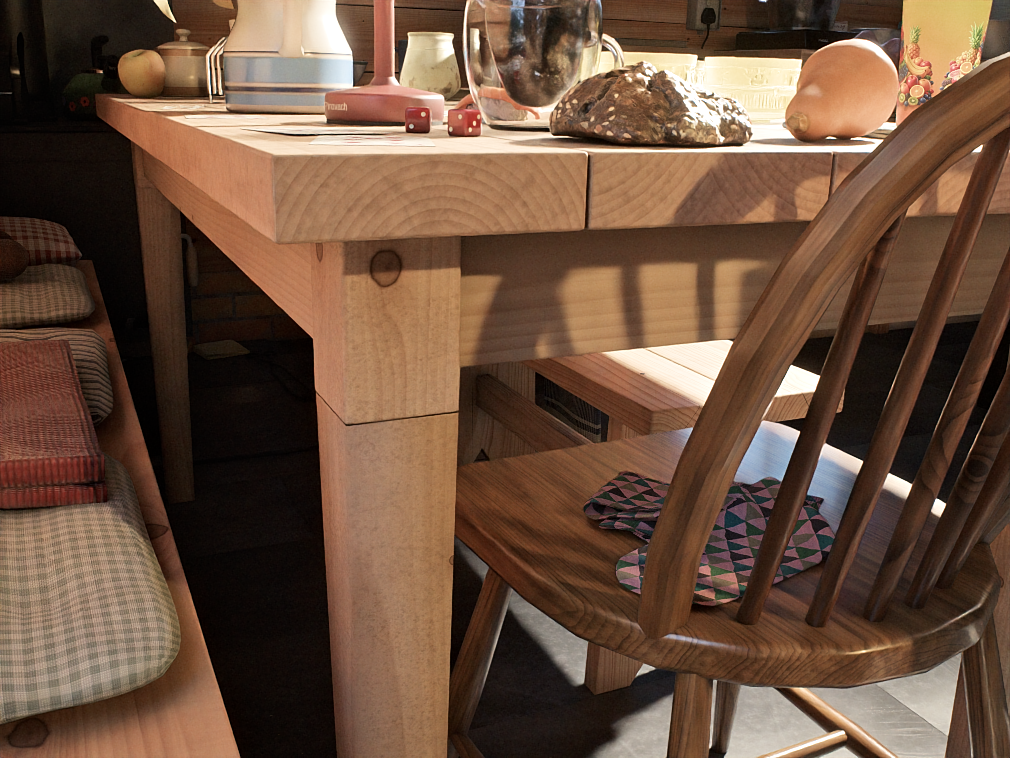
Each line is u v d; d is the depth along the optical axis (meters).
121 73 1.410
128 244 2.132
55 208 2.051
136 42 2.594
